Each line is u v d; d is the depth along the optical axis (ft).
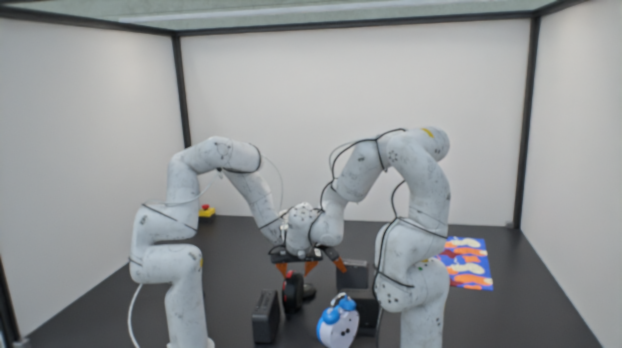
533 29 5.556
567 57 4.586
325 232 3.607
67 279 4.606
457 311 4.257
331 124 6.517
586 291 4.014
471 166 6.261
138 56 5.766
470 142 6.176
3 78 3.826
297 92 6.494
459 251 5.578
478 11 6.079
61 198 4.504
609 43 3.653
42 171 4.260
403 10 6.270
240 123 6.808
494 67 5.856
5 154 3.859
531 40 5.593
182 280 3.419
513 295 4.509
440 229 2.890
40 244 4.252
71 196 4.640
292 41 6.311
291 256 3.963
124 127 5.503
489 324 4.030
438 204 2.827
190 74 6.763
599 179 3.791
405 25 5.944
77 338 4.039
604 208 3.688
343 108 6.417
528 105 5.824
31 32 4.105
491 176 6.241
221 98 6.763
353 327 3.733
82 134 4.783
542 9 5.194
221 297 4.673
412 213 2.935
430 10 6.198
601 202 3.746
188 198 3.594
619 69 3.475
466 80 5.970
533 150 5.715
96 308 4.543
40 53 4.211
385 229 2.847
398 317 4.192
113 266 5.341
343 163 6.639
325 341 3.558
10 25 3.885
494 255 5.442
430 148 2.895
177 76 6.711
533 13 5.510
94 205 4.991
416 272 2.984
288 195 6.965
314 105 6.493
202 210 7.029
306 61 6.346
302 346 3.810
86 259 4.879
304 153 6.724
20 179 4.016
